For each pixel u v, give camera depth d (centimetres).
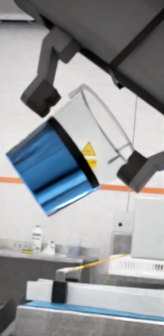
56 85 660.3
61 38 40.2
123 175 38.2
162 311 230.9
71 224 643.9
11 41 674.5
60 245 635.8
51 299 242.6
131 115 641.8
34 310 229.7
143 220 270.4
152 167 38.0
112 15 39.2
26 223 653.3
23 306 232.0
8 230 656.4
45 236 648.1
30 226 652.2
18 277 649.9
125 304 237.0
